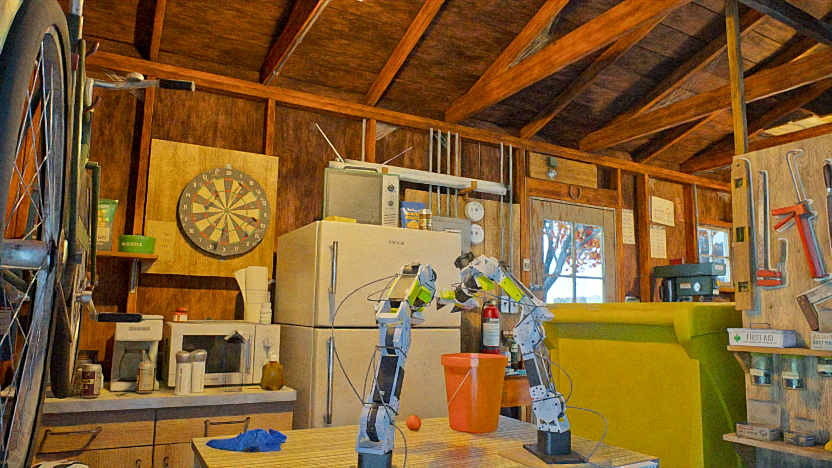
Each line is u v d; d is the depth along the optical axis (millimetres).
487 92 3260
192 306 2803
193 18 2697
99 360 2577
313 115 3235
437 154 3625
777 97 4059
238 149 3002
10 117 471
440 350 2518
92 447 1970
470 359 2041
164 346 2539
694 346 2231
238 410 2228
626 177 4494
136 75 1589
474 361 2038
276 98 3044
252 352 2444
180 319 2554
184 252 2718
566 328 2811
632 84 3681
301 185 3153
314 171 3200
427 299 1688
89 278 2341
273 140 3102
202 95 2939
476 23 2992
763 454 2068
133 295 2599
